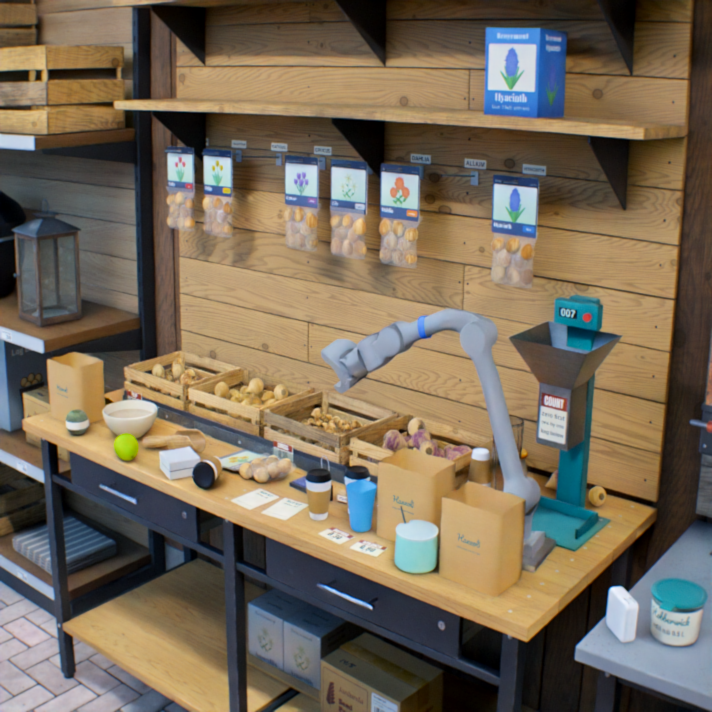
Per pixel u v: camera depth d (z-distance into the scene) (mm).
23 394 3656
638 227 2391
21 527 3989
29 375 3836
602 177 2430
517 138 2564
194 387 3114
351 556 2243
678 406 2423
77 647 3446
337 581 2337
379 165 2838
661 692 1779
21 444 3673
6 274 3844
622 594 1905
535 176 2550
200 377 3364
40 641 3470
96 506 4086
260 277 3251
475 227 2693
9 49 3234
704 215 2298
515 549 2110
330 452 2753
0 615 3625
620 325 2466
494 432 2225
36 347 3318
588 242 2484
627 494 2555
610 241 2445
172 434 2965
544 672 2818
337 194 2853
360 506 2334
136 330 3614
